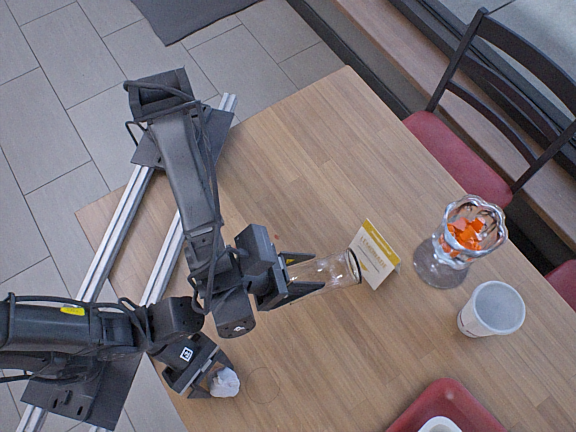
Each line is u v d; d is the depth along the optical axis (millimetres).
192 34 2249
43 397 845
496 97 1498
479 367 895
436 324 930
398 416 861
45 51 2216
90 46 2225
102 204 1047
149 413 1555
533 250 1684
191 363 777
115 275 978
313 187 1059
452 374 890
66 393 830
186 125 638
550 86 1150
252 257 697
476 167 1401
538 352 905
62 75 2154
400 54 1596
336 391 880
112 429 823
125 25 2278
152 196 1054
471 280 966
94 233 1018
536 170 1272
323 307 946
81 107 2077
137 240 1010
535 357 901
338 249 997
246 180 1068
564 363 896
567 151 1383
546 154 1223
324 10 2091
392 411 865
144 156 1054
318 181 1065
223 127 1085
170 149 641
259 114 1143
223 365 902
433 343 915
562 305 942
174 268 983
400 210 1033
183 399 877
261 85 2116
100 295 1723
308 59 2177
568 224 1331
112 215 1035
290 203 1043
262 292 799
